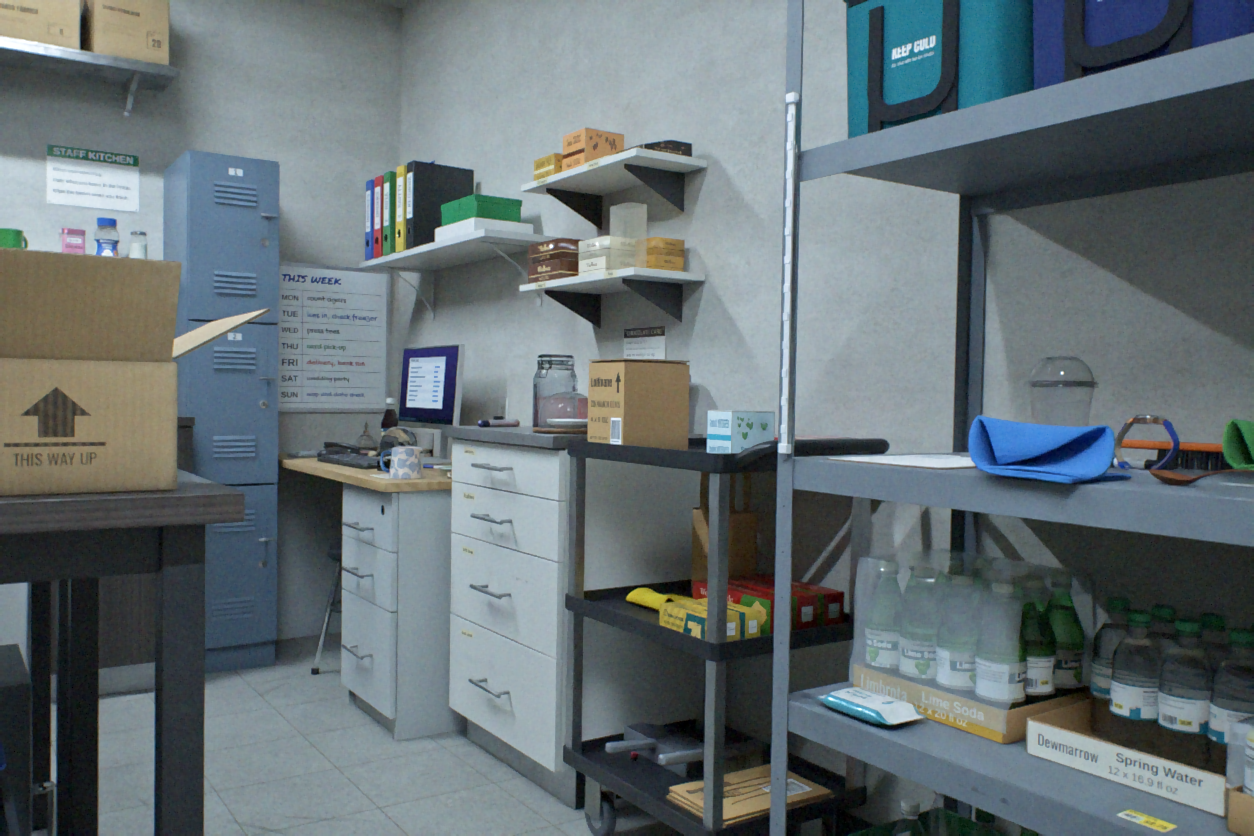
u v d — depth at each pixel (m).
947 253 2.030
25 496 0.942
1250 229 1.565
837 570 2.278
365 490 3.097
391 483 2.895
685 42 2.730
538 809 2.487
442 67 4.018
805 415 2.360
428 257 3.668
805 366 2.359
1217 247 1.605
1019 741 1.526
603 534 2.506
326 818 2.414
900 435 2.129
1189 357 1.641
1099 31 1.309
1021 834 1.896
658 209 2.833
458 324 3.902
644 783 2.213
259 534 3.664
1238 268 1.579
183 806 1.023
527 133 3.450
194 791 1.028
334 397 4.244
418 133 4.216
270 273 3.655
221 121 3.976
